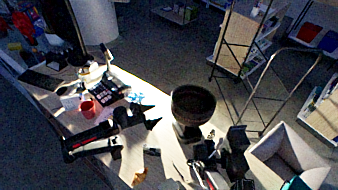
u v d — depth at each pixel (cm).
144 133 112.2
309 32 330.8
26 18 130.5
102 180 186.3
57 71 133.9
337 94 200.4
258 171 108.5
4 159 200.6
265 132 247.4
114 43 309.5
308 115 249.1
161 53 306.7
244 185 87.8
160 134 112.8
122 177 100.1
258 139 240.5
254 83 293.7
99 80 130.5
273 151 158.2
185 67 292.1
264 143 147.3
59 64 129.8
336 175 231.9
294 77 321.1
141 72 277.8
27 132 218.6
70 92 119.2
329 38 320.3
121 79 119.5
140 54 301.3
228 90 276.1
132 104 75.5
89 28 265.3
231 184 103.5
